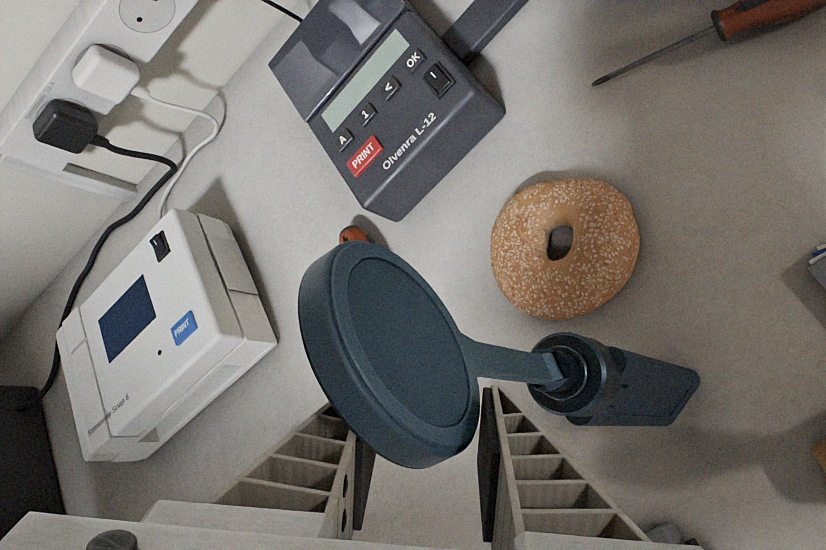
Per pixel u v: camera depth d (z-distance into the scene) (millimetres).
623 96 409
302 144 563
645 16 410
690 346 363
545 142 433
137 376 528
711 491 345
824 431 321
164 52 587
